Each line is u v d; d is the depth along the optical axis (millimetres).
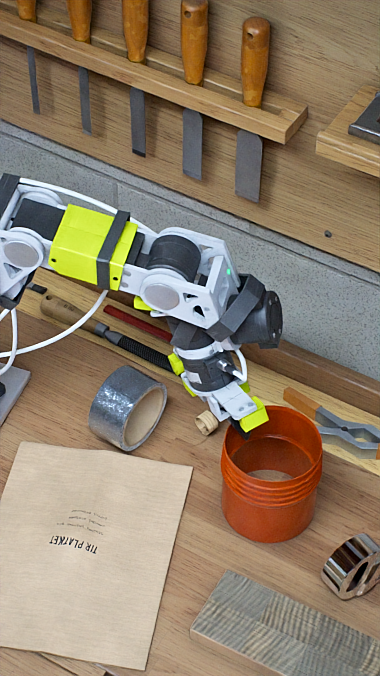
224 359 1491
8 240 1408
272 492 1533
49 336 1824
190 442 1709
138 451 1699
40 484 1660
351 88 1462
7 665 1506
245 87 1487
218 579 1578
